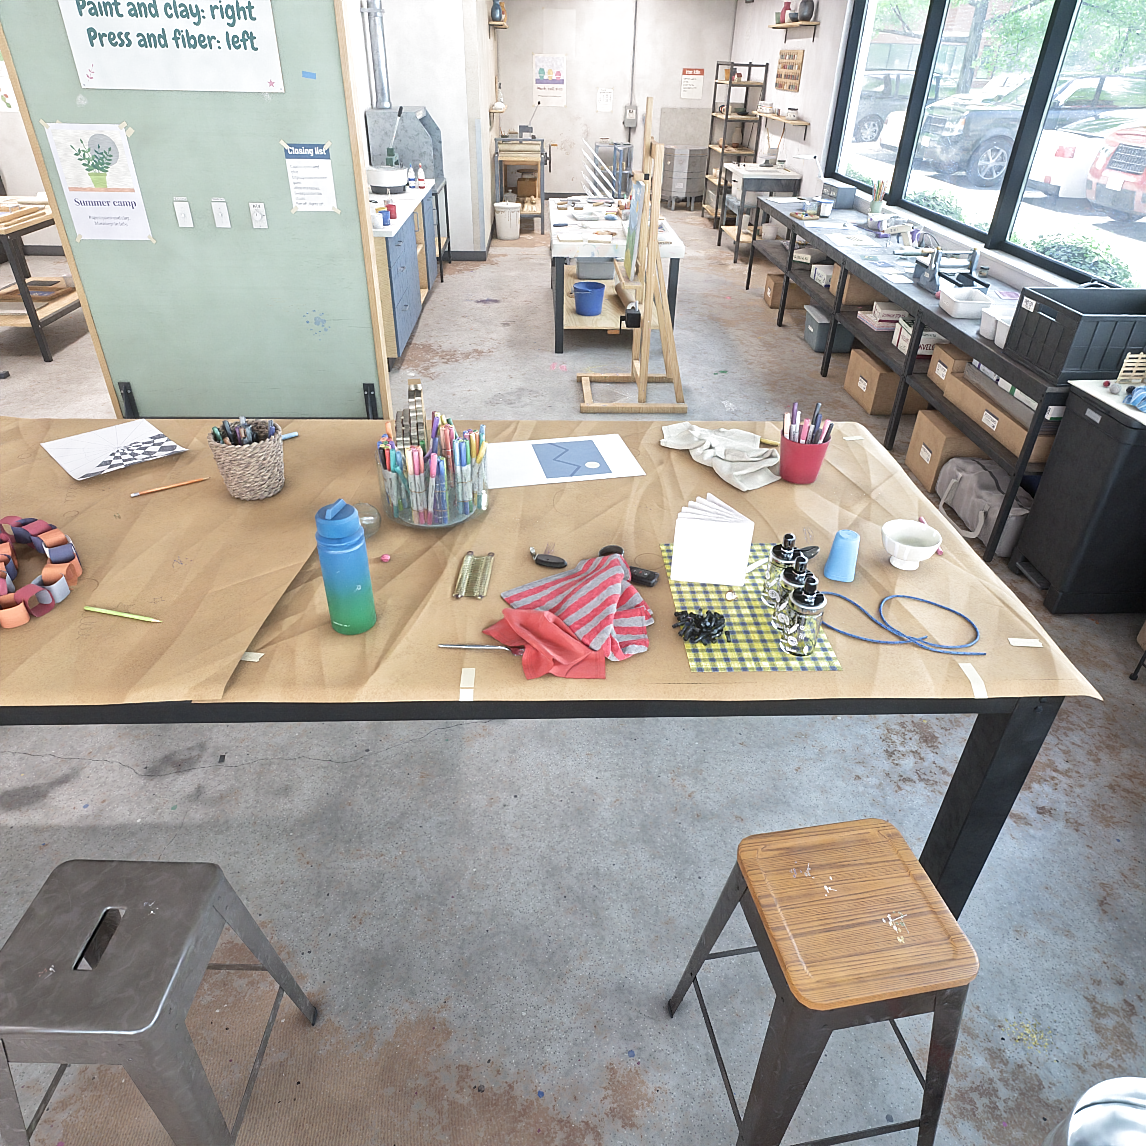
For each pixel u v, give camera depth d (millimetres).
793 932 1300
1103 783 2435
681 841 2224
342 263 4018
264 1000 1830
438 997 1844
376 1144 1594
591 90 11092
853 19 6860
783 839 1452
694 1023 1806
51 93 3572
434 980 1877
